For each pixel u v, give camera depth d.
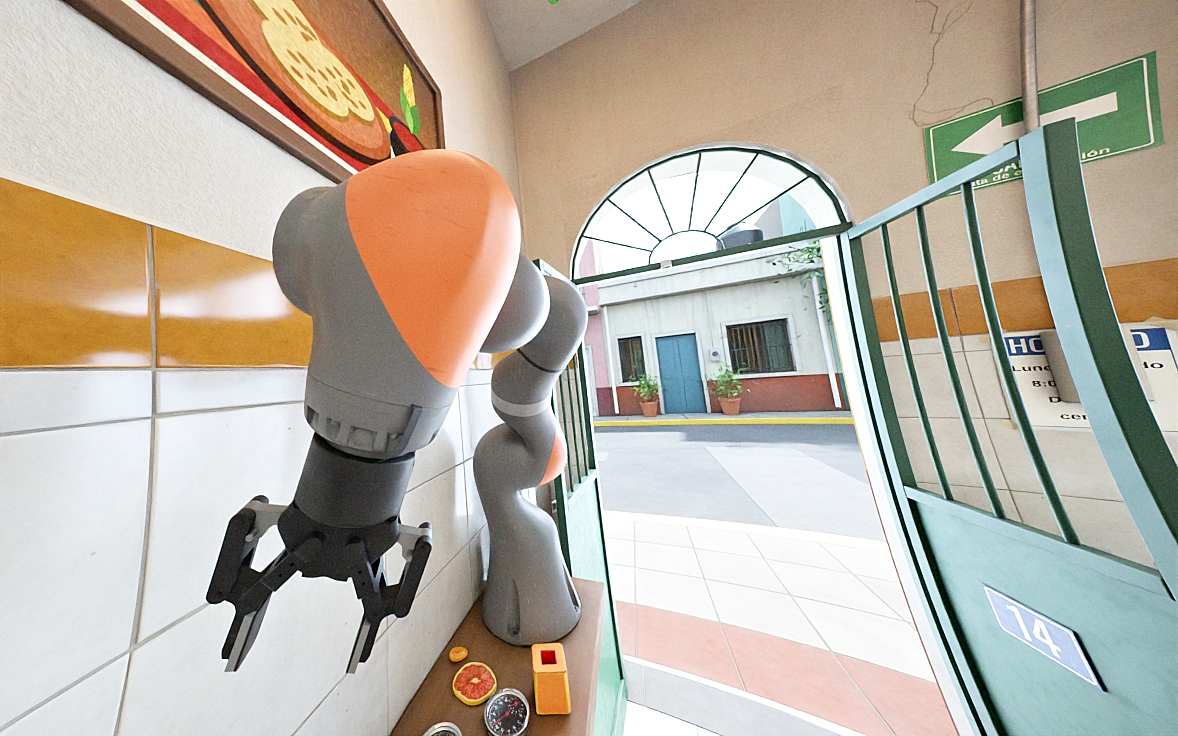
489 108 1.444
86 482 0.313
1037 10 1.178
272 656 0.431
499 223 0.200
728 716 1.411
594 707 0.613
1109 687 0.891
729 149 1.434
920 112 1.230
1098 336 0.771
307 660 0.468
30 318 0.299
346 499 0.215
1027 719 1.052
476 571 0.896
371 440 0.209
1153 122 1.097
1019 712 1.063
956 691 1.213
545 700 0.584
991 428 1.135
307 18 0.590
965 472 1.147
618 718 1.316
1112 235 1.099
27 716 0.294
